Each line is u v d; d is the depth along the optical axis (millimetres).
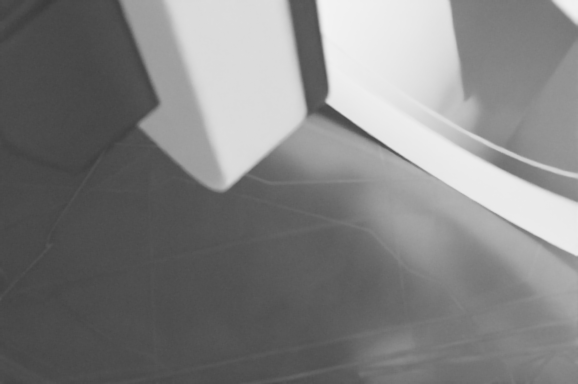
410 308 83
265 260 86
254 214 87
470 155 74
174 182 89
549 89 68
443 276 83
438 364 82
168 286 87
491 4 71
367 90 75
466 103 70
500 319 82
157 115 54
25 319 88
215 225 87
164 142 57
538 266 82
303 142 87
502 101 70
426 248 84
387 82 71
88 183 90
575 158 65
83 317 88
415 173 85
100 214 89
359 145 86
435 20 71
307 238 86
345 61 75
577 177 64
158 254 88
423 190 85
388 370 82
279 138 53
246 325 85
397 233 84
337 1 70
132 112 50
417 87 71
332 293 84
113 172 90
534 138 68
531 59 70
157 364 86
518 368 81
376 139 86
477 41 71
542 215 76
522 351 81
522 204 76
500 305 82
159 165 89
